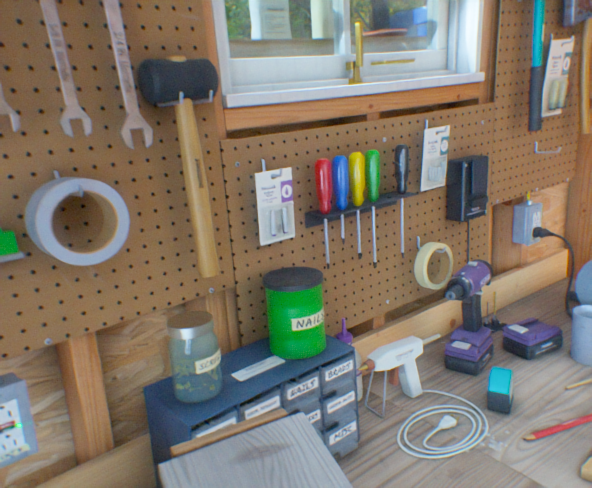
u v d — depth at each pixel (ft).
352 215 3.657
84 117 2.378
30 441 2.563
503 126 4.544
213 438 2.126
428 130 3.826
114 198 2.400
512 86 4.510
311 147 3.346
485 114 4.366
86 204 2.582
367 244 3.814
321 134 3.377
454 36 4.339
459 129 4.204
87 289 2.657
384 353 3.520
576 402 3.641
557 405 3.615
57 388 3.041
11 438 2.507
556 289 5.430
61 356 2.930
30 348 2.554
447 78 4.067
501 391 3.499
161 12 2.645
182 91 2.569
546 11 4.583
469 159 4.124
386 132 3.726
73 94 2.345
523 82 4.591
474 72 4.317
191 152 2.672
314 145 3.358
